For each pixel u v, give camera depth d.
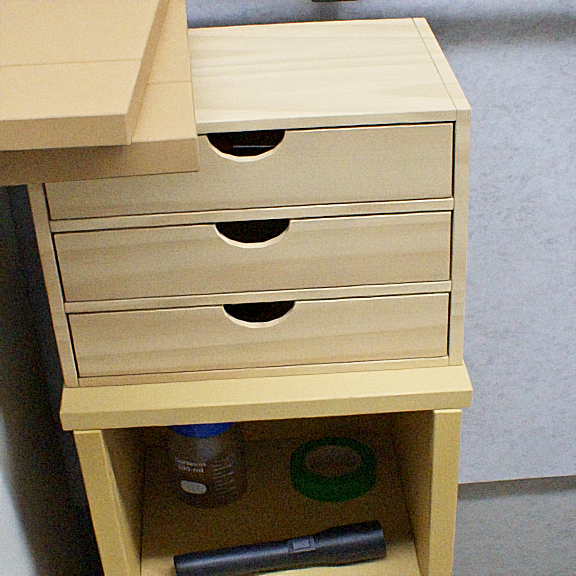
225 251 0.719
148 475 0.994
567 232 0.958
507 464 1.097
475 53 0.866
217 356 0.762
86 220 0.702
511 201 0.939
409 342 0.764
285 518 0.944
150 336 0.751
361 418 1.024
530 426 1.072
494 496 1.136
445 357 0.773
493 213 0.944
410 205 0.707
